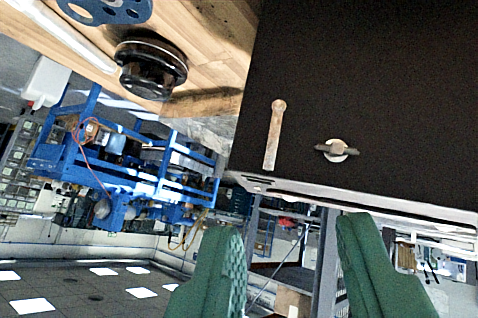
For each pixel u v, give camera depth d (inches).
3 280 220.40
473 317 191.66
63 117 105.34
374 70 5.15
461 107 4.68
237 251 3.89
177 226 272.79
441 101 4.77
